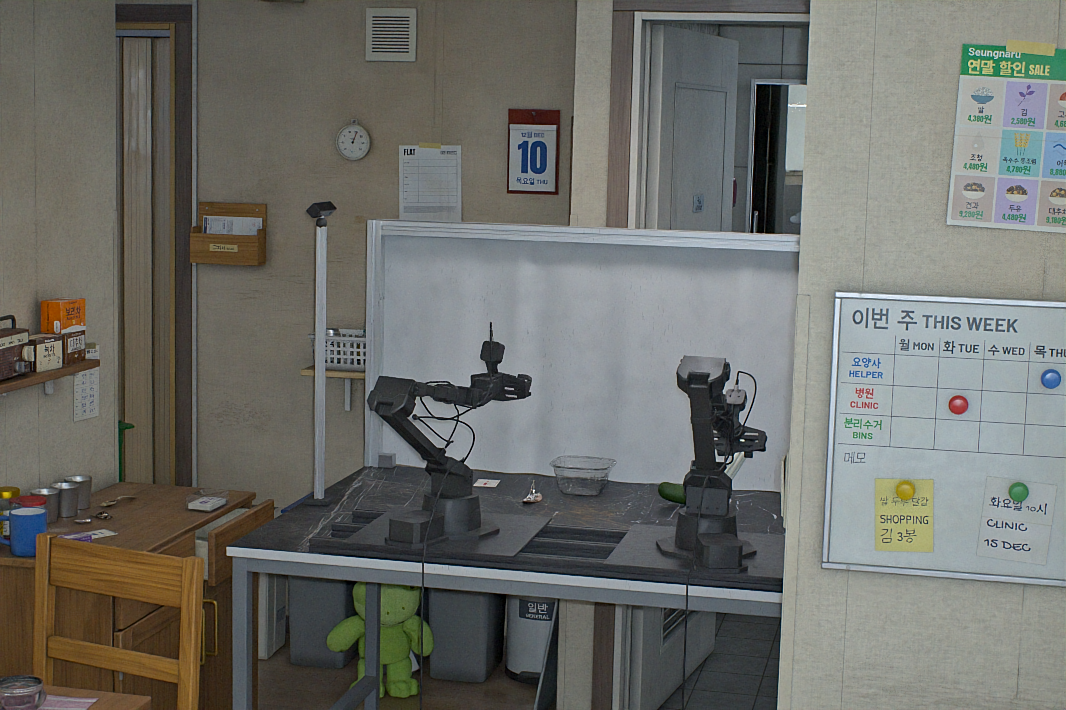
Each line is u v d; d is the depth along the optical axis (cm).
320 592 549.6
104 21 427.4
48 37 400.7
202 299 582.5
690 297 452.7
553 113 547.3
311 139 567.0
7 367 375.1
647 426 458.1
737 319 449.0
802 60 666.9
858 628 261.6
